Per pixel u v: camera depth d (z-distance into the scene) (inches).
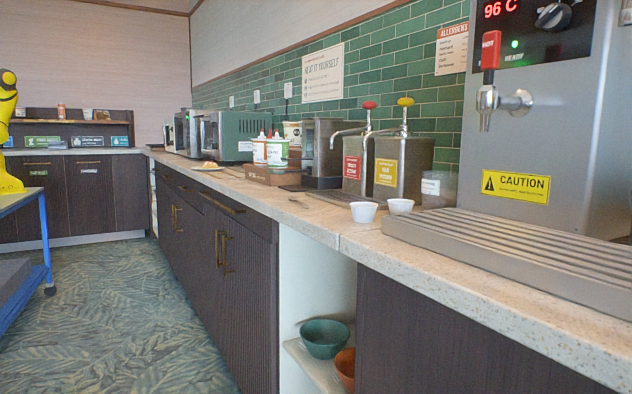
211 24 142.82
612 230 25.45
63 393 63.99
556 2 24.31
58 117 153.34
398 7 56.41
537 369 17.67
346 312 50.95
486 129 25.21
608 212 24.87
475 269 21.46
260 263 48.17
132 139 167.12
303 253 46.54
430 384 23.67
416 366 24.66
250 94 111.18
